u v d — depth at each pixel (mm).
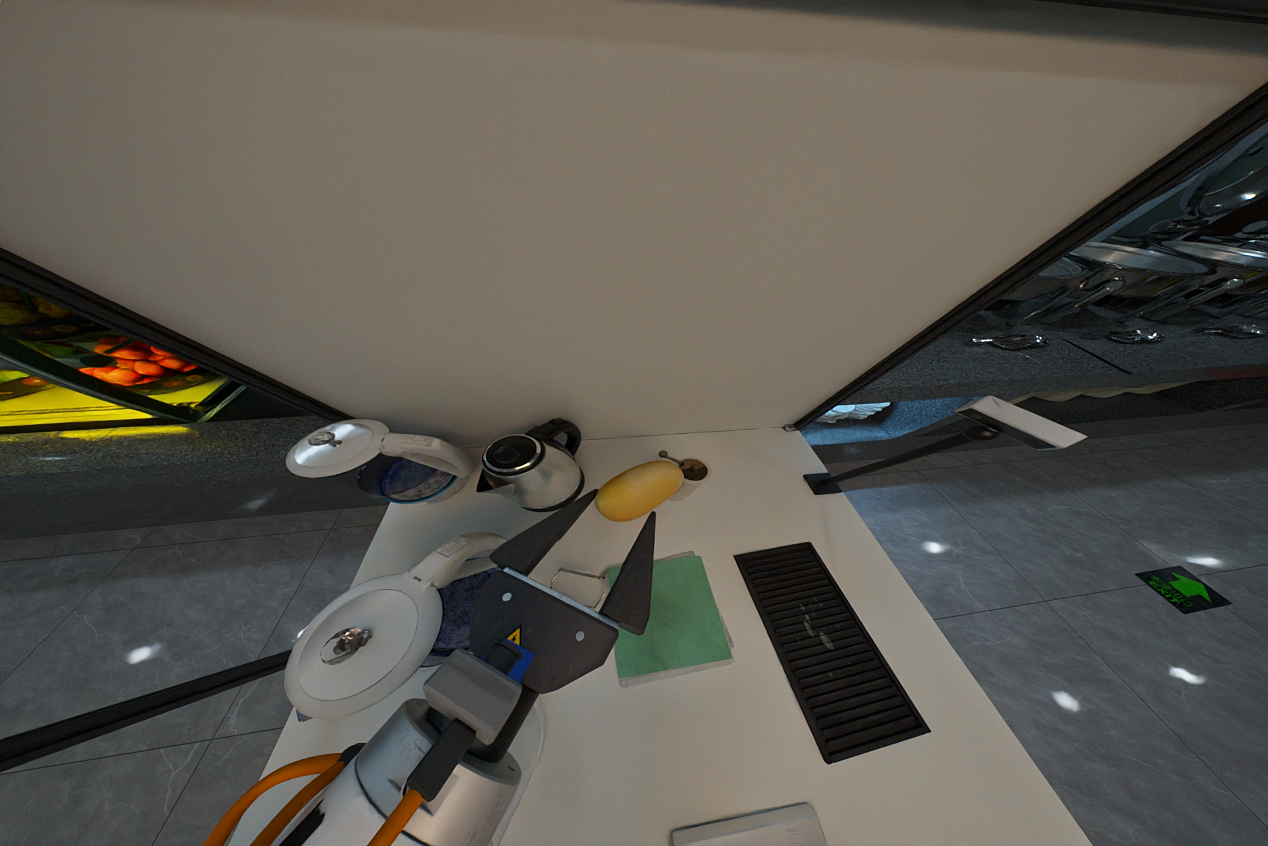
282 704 862
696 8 134
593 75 150
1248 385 1277
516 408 475
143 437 717
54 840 694
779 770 323
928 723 353
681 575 454
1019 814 308
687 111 166
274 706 859
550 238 225
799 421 652
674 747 332
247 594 1050
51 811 721
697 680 373
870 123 179
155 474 715
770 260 262
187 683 244
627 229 224
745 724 347
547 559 467
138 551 1136
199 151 162
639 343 353
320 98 148
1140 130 196
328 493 1034
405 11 127
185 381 869
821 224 236
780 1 134
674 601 429
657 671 374
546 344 338
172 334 268
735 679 374
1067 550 1263
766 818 295
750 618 421
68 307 224
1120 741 868
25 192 171
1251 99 183
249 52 133
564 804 302
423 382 384
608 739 335
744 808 304
